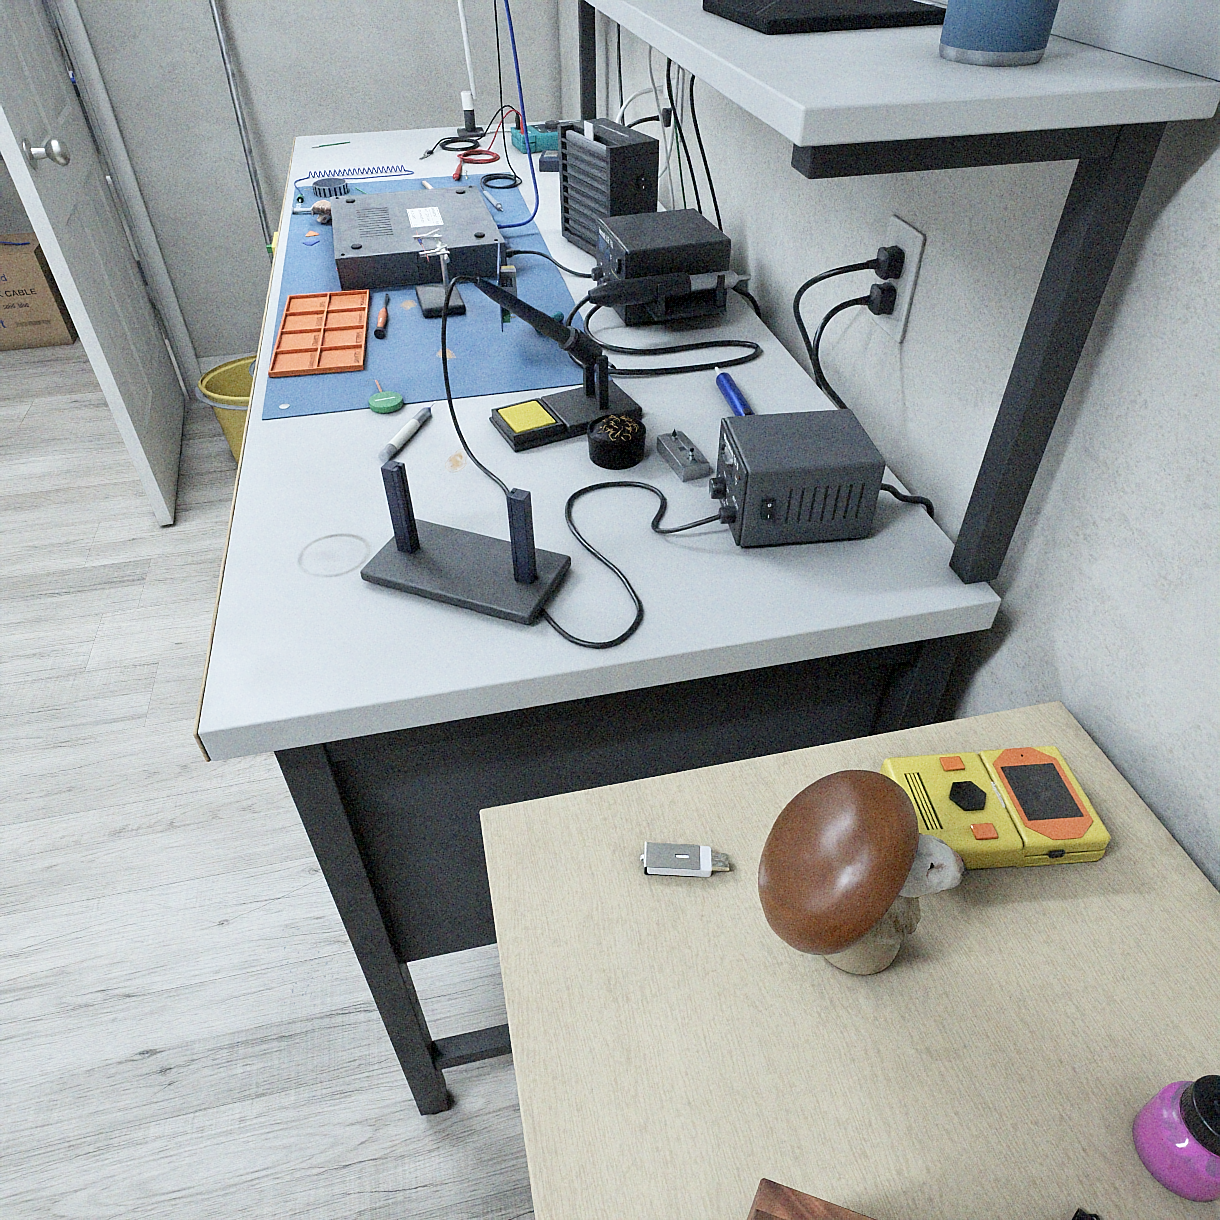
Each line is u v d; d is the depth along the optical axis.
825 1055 0.533
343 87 2.453
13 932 1.500
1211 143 0.556
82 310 1.978
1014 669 0.841
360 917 0.906
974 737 0.720
